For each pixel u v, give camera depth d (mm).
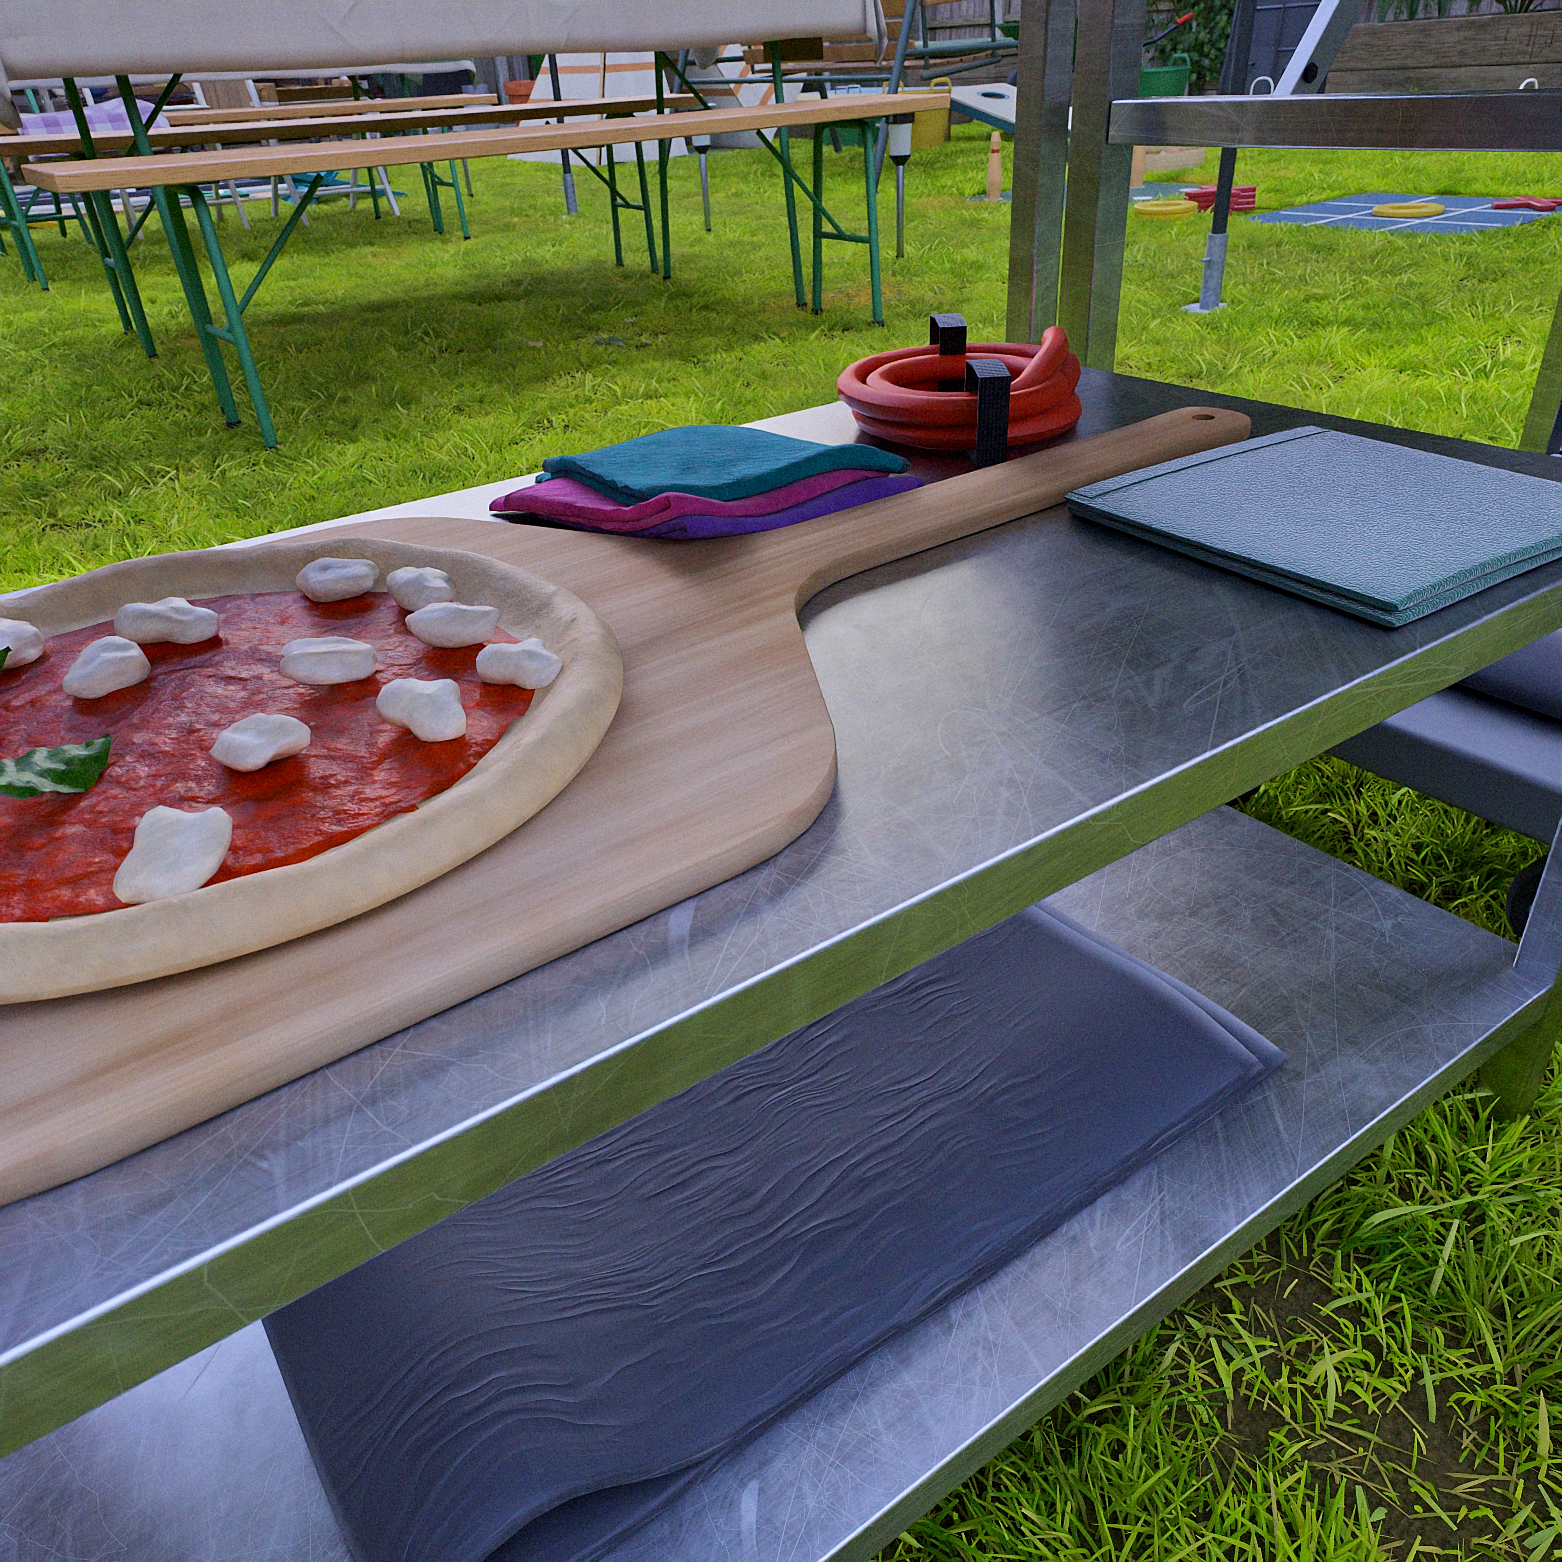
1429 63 6860
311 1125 268
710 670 430
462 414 2398
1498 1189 703
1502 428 1891
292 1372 493
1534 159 4583
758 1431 483
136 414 2513
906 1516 469
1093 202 818
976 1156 580
